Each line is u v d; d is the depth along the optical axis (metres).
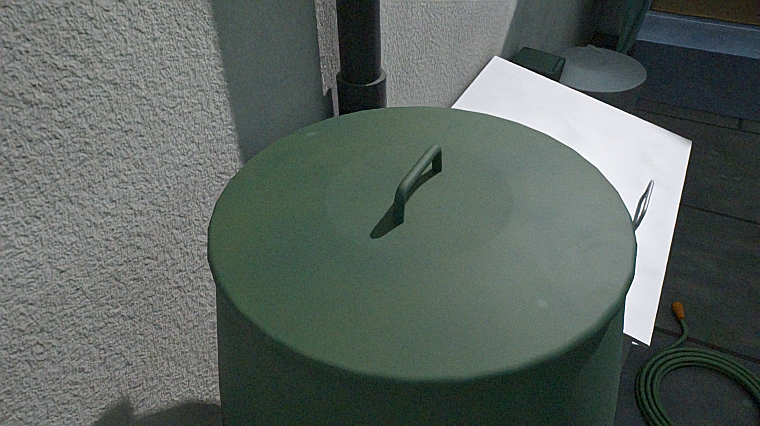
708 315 2.039
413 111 0.807
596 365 0.565
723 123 2.998
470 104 1.637
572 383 0.545
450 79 1.571
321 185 0.661
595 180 0.679
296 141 0.753
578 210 0.630
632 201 1.477
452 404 0.504
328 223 0.609
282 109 0.911
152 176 0.706
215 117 0.778
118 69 0.621
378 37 0.948
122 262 0.701
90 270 0.661
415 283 0.546
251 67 0.816
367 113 0.807
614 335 0.585
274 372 0.546
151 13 0.640
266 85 0.858
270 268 0.573
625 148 1.635
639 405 1.768
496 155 0.703
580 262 0.572
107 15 0.592
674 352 1.894
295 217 0.623
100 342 0.705
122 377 0.755
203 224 0.816
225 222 0.634
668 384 1.831
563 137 1.613
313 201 0.640
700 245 2.310
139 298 0.743
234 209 0.650
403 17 1.208
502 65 1.820
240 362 0.593
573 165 0.700
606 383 0.609
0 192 0.543
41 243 0.596
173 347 0.831
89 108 0.603
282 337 0.515
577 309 0.530
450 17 1.446
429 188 0.647
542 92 1.755
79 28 0.568
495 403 0.511
